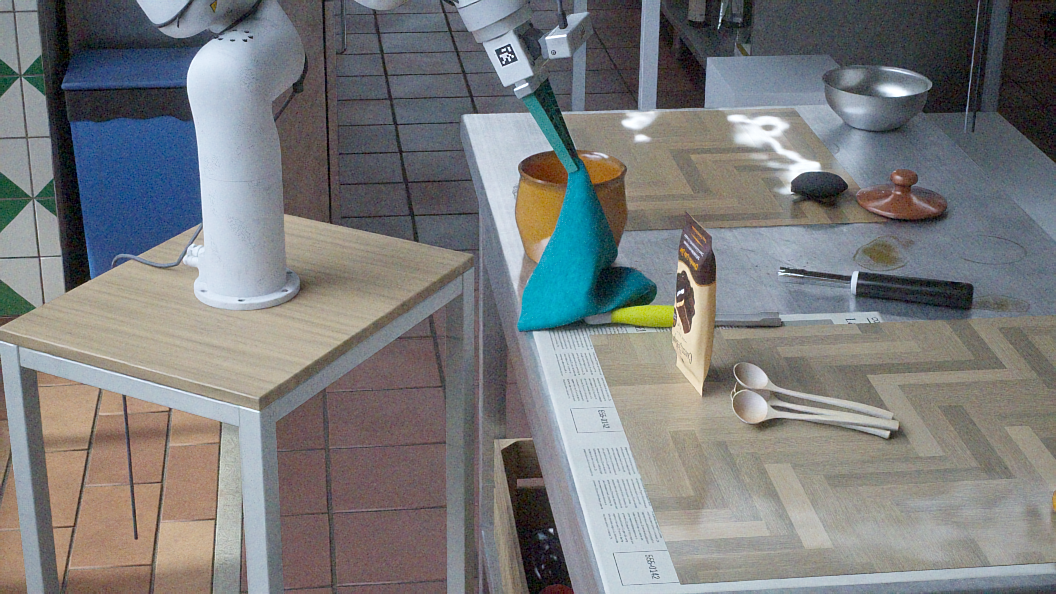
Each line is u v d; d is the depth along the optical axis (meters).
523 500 2.956
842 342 2.043
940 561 1.628
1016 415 1.887
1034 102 5.781
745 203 2.438
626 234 2.335
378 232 4.715
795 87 4.088
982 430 1.856
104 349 2.077
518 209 2.231
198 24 2.087
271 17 2.176
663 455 1.801
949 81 5.085
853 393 1.929
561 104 5.708
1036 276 2.226
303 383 2.047
